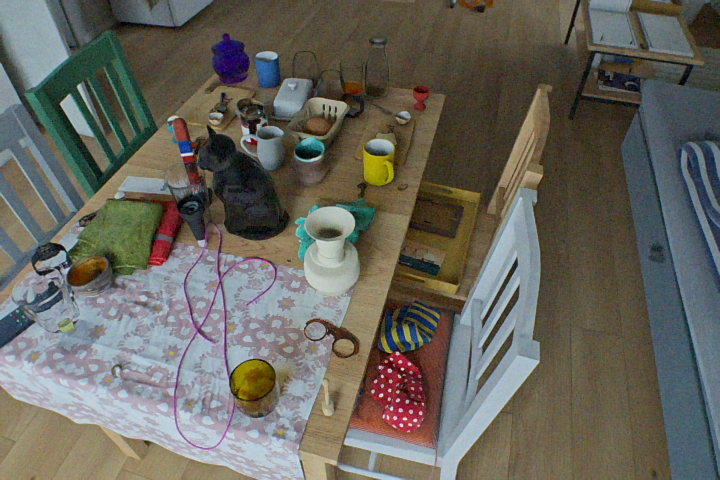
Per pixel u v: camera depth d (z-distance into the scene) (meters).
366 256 1.092
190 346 0.930
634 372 1.711
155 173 1.299
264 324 0.965
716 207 1.547
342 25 3.775
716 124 2.012
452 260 1.468
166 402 0.849
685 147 1.750
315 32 3.686
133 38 3.642
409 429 1.057
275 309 0.991
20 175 2.495
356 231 1.105
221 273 1.057
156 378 0.883
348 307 0.995
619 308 1.906
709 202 1.573
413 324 1.194
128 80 1.632
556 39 3.616
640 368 1.722
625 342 1.798
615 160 2.575
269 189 1.068
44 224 2.240
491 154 2.607
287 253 1.098
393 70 3.260
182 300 1.006
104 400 0.883
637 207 2.140
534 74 3.230
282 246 1.113
